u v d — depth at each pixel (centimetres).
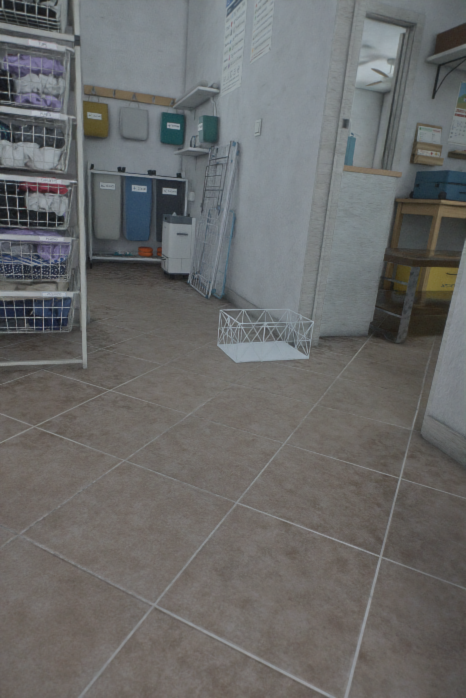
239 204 288.3
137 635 70.1
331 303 237.8
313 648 70.3
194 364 186.5
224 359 195.2
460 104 382.0
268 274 249.2
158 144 418.6
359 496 108.8
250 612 75.6
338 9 178.6
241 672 65.8
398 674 67.4
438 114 378.6
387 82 565.4
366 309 246.0
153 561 84.5
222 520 96.8
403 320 236.4
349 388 174.6
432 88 369.5
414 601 80.4
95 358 184.1
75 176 209.4
